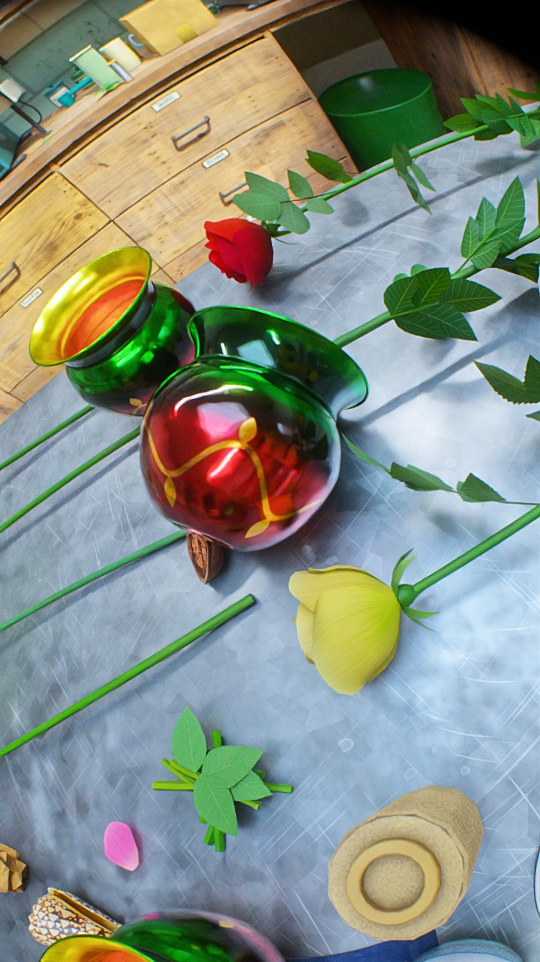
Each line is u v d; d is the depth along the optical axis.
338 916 0.213
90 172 1.124
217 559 0.306
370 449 0.288
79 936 0.172
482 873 0.184
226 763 0.256
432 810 0.153
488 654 0.220
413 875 0.136
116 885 0.289
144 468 0.253
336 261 0.346
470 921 0.177
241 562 0.314
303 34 1.143
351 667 0.211
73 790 0.331
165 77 0.908
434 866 0.130
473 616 0.230
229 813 0.244
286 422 0.222
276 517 0.239
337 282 0.339
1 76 1.120
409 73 1.136
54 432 0.454
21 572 0.432
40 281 1.398
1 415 1.821
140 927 0.195
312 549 0.291
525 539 0.224
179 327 0.318
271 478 0.227
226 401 0.221
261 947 0.187
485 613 0.227
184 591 0.331
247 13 0.802
